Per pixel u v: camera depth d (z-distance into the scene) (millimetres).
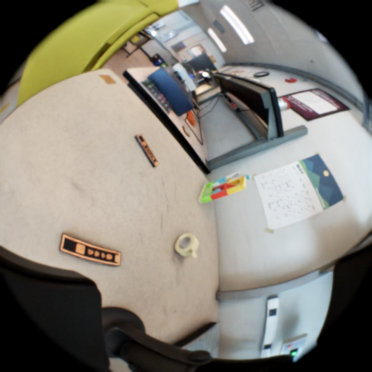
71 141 146
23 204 63
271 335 146
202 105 1651
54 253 85
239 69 2179
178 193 391
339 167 301
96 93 202
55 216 104
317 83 503
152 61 3474
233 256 478
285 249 362
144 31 1104
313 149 449
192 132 776
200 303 282
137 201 245
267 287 286
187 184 464
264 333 182
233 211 597
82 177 157
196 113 1221
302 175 450
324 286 152
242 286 379
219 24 1240
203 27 2015
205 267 380
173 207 345
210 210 585
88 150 175
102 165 196
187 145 657
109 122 229
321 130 435
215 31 1788
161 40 2815
